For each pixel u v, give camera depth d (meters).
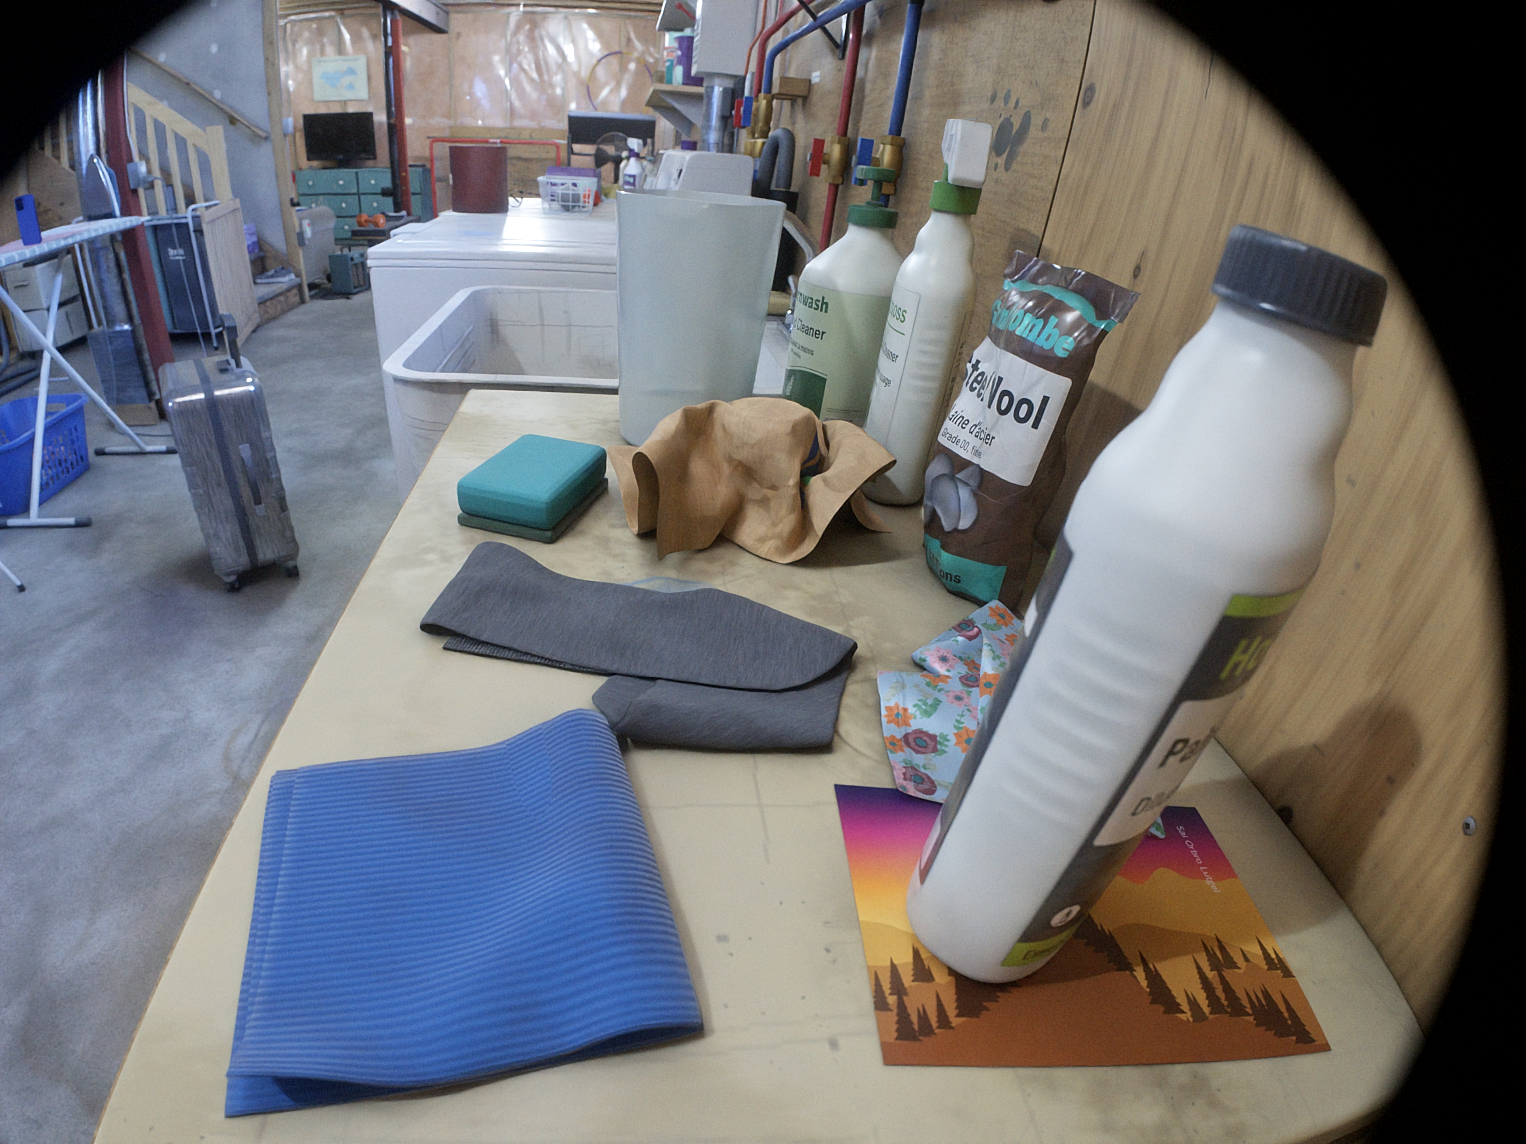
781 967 0.252
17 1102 0.874
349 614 0.404
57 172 3.537
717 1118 0.210
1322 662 0.308
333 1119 0.200
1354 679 0.290
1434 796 0.246
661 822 0.300
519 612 0.403
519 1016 0.221
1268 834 0.315
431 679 0.364
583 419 0.689
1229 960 0.259
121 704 1.560
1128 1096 0.218
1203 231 0.367
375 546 2.200
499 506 0.478
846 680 0.387
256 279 4.686
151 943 1.115
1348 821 0.290
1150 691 0.164
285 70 6.785
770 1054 0.227
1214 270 0.363
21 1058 0.928
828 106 1.095
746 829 0.301
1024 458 0.397
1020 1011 0.241
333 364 3.759
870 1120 0.211
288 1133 0.195
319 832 0.277
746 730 0.331
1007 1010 0.241
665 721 0.326
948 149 0.454
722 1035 0.231
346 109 7.136
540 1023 0.222
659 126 6.578
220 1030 0.216
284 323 4.513
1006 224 0.586
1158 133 0.391
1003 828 0.209
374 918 0.249
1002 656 0.374
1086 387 0.489
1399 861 0.261
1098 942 0.265
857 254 0.599
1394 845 0.264
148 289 2.644
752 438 0.464
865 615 0.441
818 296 0.617
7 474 2.154
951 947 0.244
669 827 0.298
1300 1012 0.240
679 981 0.233
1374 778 0.277
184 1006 0.221
